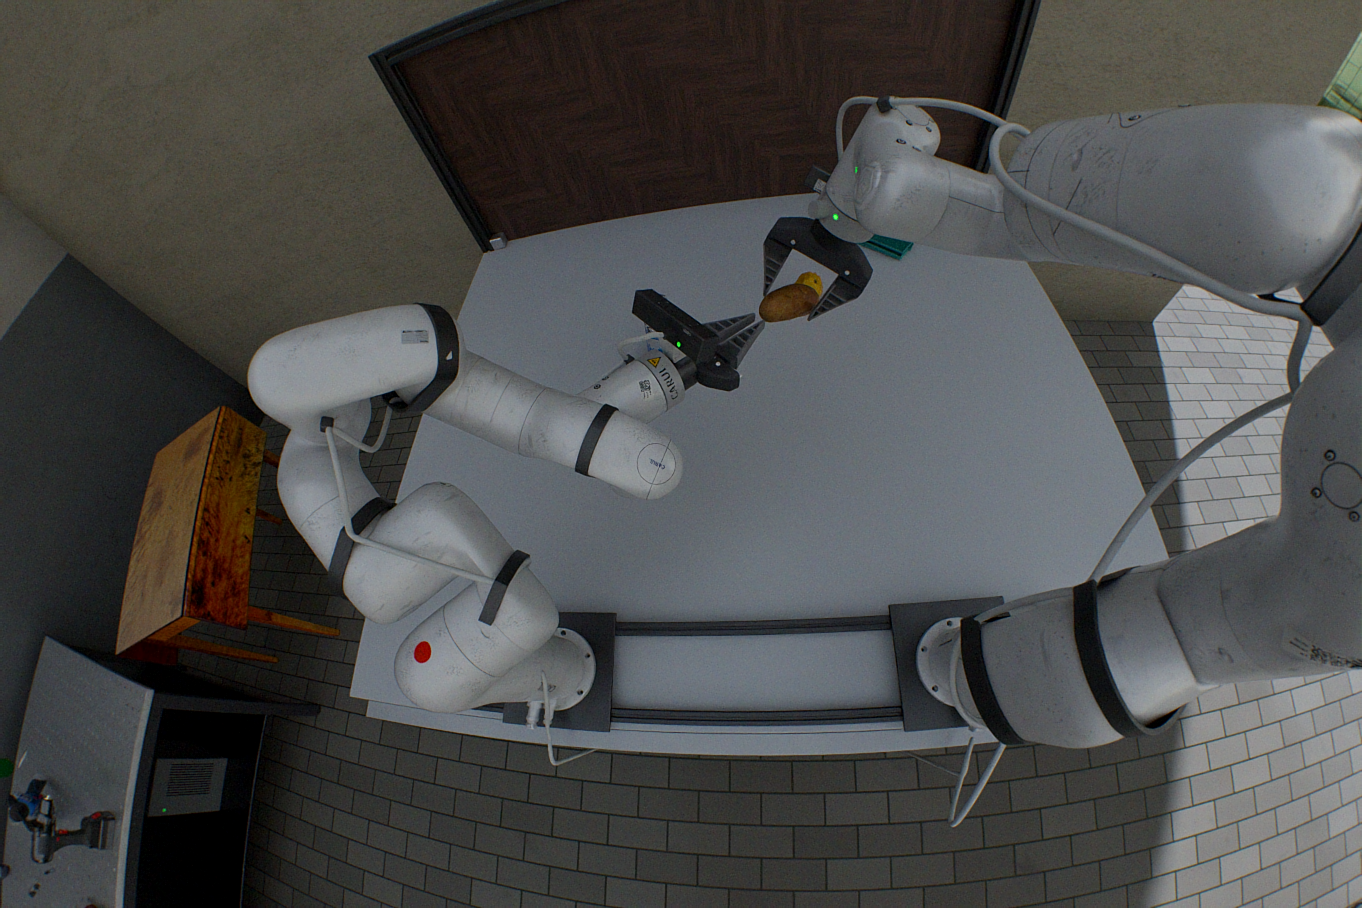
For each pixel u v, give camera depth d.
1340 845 0.633
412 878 1.245
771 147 1.005
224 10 0.726
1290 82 0.644
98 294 1.467
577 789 1.329
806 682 0.606
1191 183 0.116
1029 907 0.926
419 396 0.392
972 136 0.915
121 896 0.656
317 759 1.488
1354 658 0.087
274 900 1.226
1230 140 0.097
